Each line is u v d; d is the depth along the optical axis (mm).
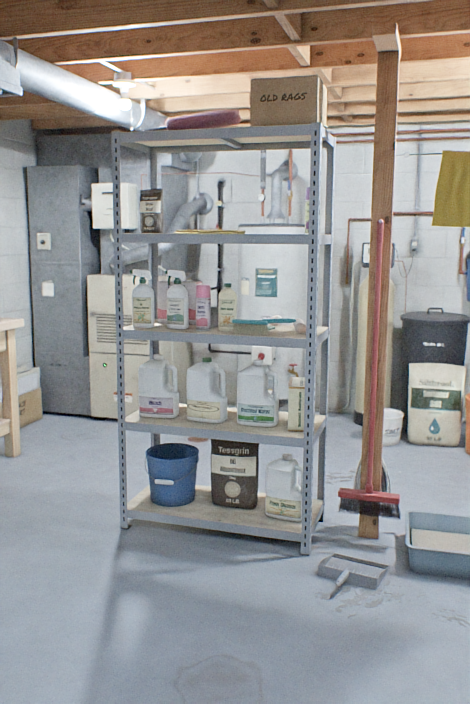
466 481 3746
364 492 2937
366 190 4891
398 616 2402
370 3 2248
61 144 4920
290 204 4693
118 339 2963
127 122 3734
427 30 2569
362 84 3434
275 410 2935
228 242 2748
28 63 2759
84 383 4935
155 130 2887
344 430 4727
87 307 4933
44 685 2021
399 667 2116
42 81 2878
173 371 3068
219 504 3124
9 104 4044
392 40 2538
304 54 2979
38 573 2693
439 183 2713
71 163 4920
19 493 3530
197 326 2920
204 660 2145
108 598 2510
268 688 2014
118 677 2060
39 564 2767
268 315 4596
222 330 2901
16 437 4109
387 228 2793
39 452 4202
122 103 3393
